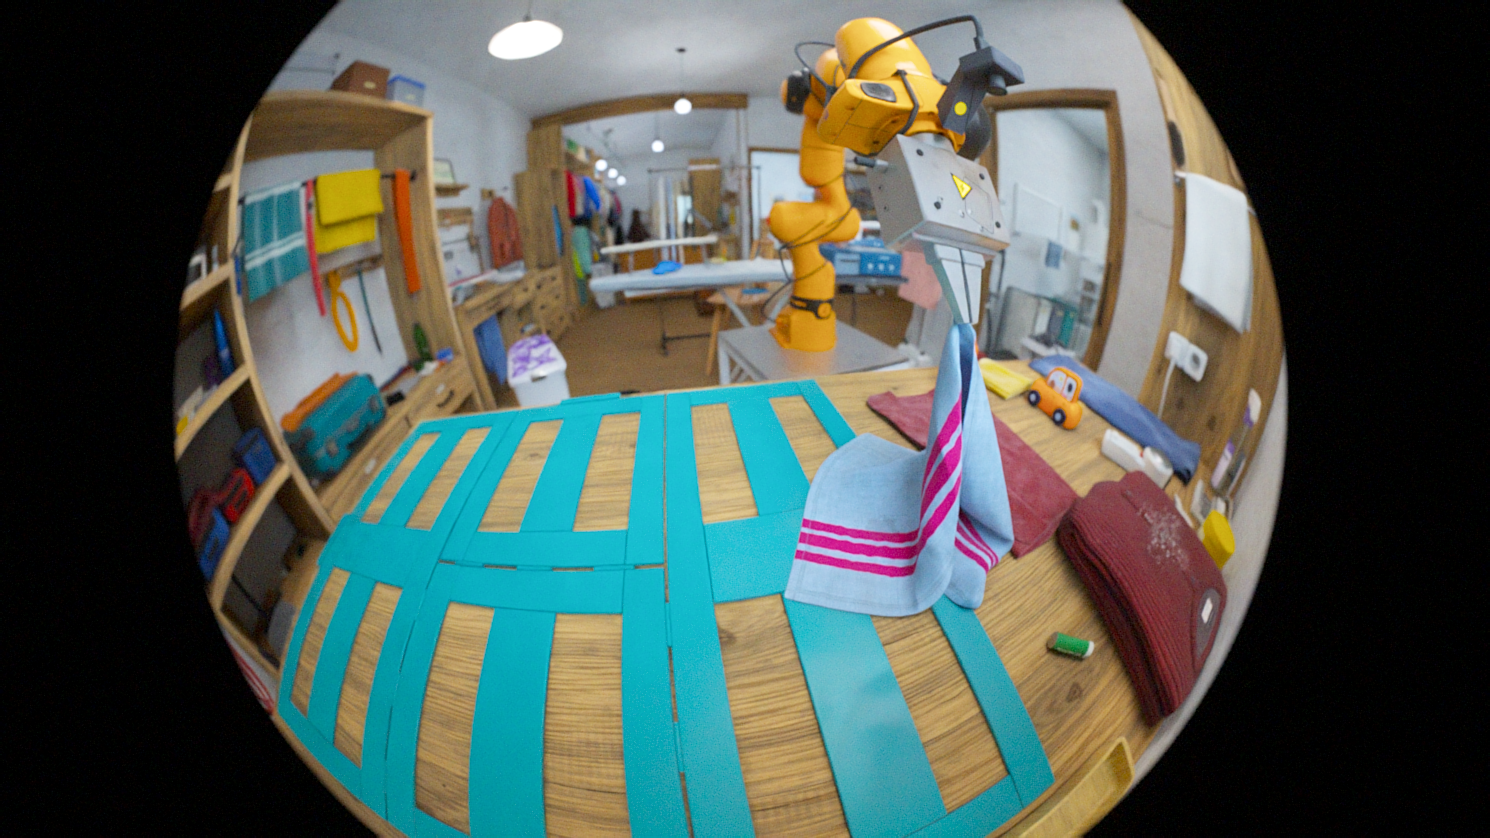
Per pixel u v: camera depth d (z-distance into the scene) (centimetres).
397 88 54.9
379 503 28.6
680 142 577.4
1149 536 13.3
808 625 20.9
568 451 39.4
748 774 11.9
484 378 176.5
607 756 12.4
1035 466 32.2
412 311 138.8
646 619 21.6
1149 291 59.2
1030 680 12.5
